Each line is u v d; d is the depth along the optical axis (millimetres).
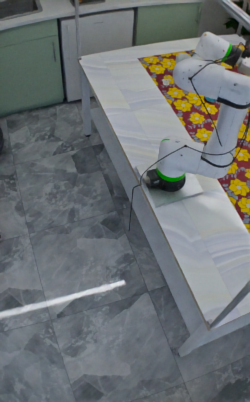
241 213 1679
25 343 1993
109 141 2557
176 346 2009
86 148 2828
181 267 1525
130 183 2360
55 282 2220
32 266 2274
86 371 1916
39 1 2468
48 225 2444
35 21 2327
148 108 2058
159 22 2675
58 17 2362
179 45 2446
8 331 2028
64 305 2138
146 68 2271
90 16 2466
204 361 1953
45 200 2555
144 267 2292
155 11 2579
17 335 2017
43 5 2430
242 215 1673
